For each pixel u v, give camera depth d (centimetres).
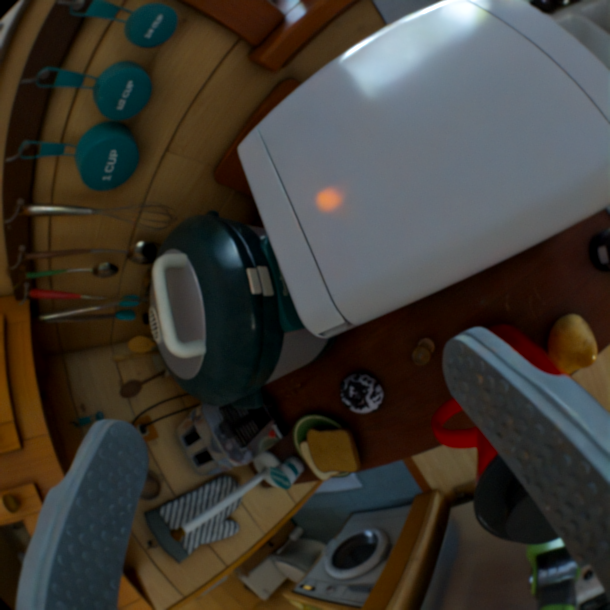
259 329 25.4
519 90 6.6
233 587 136.4
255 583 141.7
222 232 25.7
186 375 28.8
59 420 36.7
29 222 18.4
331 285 13.9
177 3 10.0
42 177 16.6
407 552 82.8
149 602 14.6
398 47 9.3
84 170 18.1
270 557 172.2
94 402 47.3
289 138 14.4
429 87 9.2
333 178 13.1
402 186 11.1
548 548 15.0
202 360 26.1
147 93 17.0
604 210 18.8
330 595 75.6
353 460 43.0
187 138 29.1
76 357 49.0
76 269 30.5
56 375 41.7
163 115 23.3
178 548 36.8
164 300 22.7
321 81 12.5
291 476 50.9
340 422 48.5
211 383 26.8
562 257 24.6
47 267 27.3
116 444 5.0
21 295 24.2
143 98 17.2
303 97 13.4
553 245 25.2
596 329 21.9
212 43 17.6
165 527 38.8
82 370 48.8
